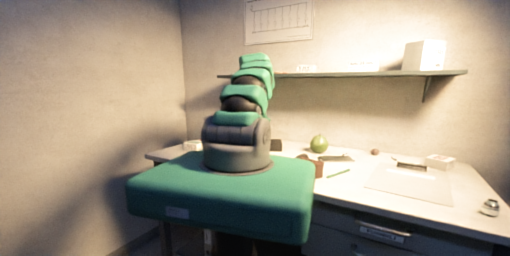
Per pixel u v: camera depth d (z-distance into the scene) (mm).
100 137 1328
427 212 626
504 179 988
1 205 1017
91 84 1256
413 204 669
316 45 1262
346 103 1242
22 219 1082
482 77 963
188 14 1648
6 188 1024
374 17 1109
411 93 1093
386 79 1132
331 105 1282
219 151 530
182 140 1848
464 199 700
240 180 498
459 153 1046
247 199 427
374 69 1029
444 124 1054
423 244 635
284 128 1446
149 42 1511
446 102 1036
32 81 1054
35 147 1091
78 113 1221
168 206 472
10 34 978
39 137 1099
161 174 529
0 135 989
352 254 739
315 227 786
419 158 1102
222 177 514
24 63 1025
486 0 917
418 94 1080
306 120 1367
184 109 1827
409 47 962
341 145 1295
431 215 612
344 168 960
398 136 1151
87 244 1338
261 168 558
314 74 1099
